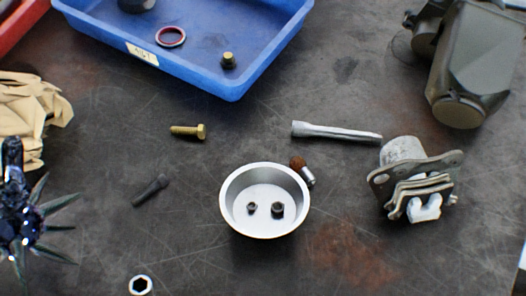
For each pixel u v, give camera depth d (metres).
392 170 0.740
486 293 0.732
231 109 0.909
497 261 0.758
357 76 0.952
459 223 0.791
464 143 0.873
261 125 0.890
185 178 0.831
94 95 0.924
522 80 0.950
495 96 0.831
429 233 0.782
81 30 0.999
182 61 0.891
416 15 0.947
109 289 0.731
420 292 0.732
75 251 0.762
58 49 0.984
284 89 0.934
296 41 1.001
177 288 0.733
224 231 0.781
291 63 0.969
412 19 0.960
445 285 0.738
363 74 0.955
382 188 0.767
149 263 0.753
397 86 0.940
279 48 0.963
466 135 0.882
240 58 0.969
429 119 0.900
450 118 0.867
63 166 0.842
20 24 0.977
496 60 0.847
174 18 1.027
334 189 0.822
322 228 0.785
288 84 0.941
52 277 0.740
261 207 0.788
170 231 0.780
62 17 1.032
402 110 0.910
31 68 0.958
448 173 0.776
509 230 0.785
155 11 1.038
